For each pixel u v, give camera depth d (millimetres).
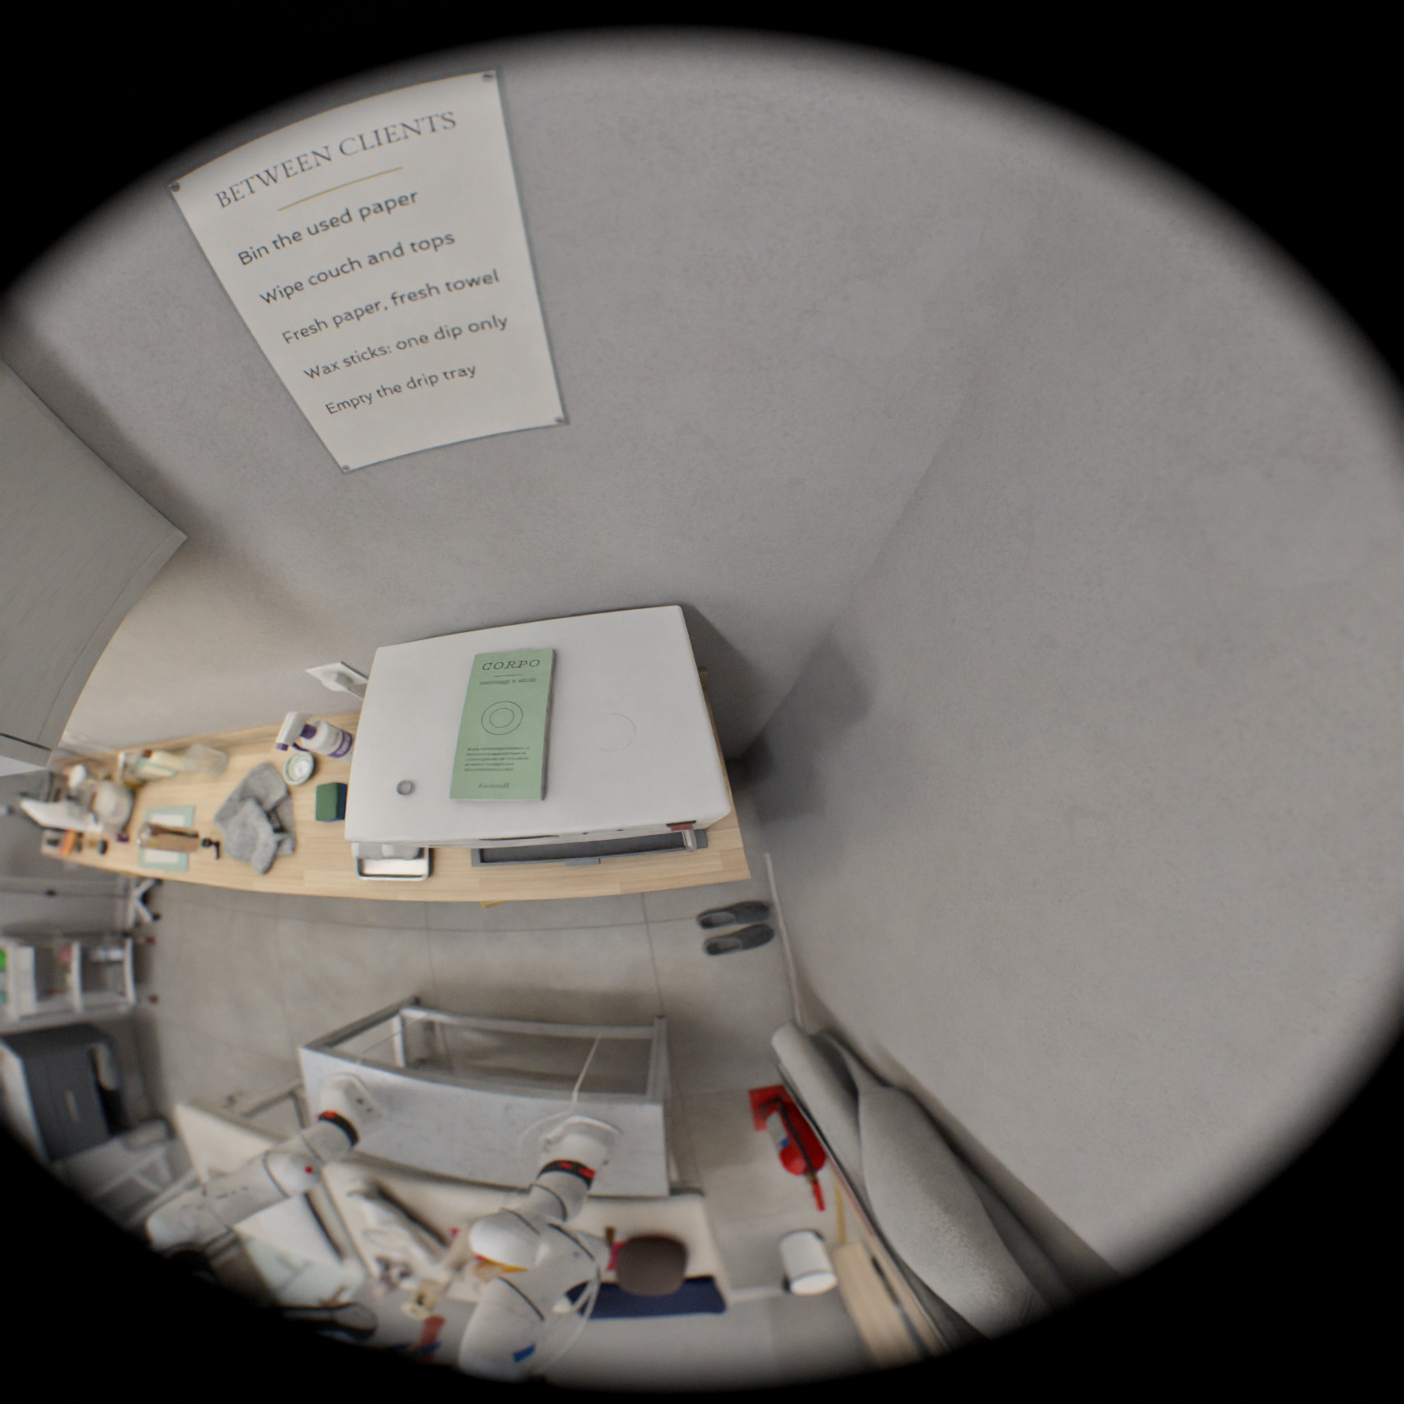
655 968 1230
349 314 128
